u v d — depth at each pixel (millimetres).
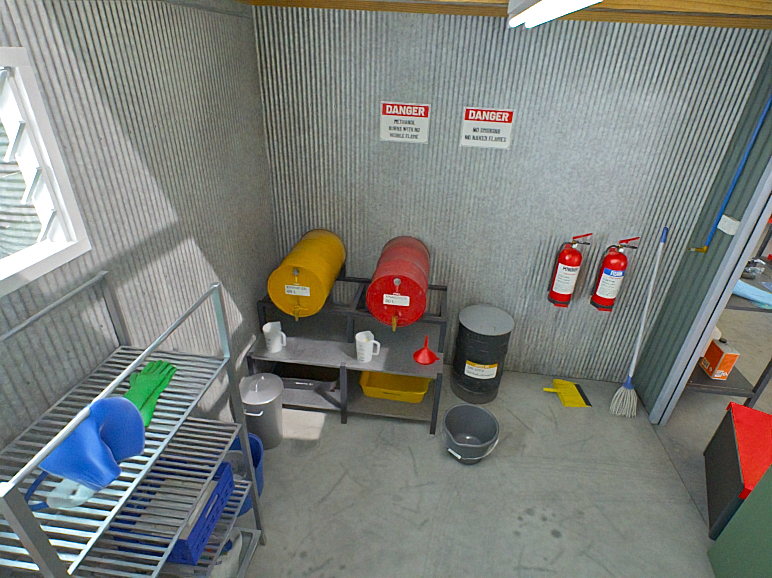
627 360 3233
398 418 2913
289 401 2842
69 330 1369
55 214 1288
